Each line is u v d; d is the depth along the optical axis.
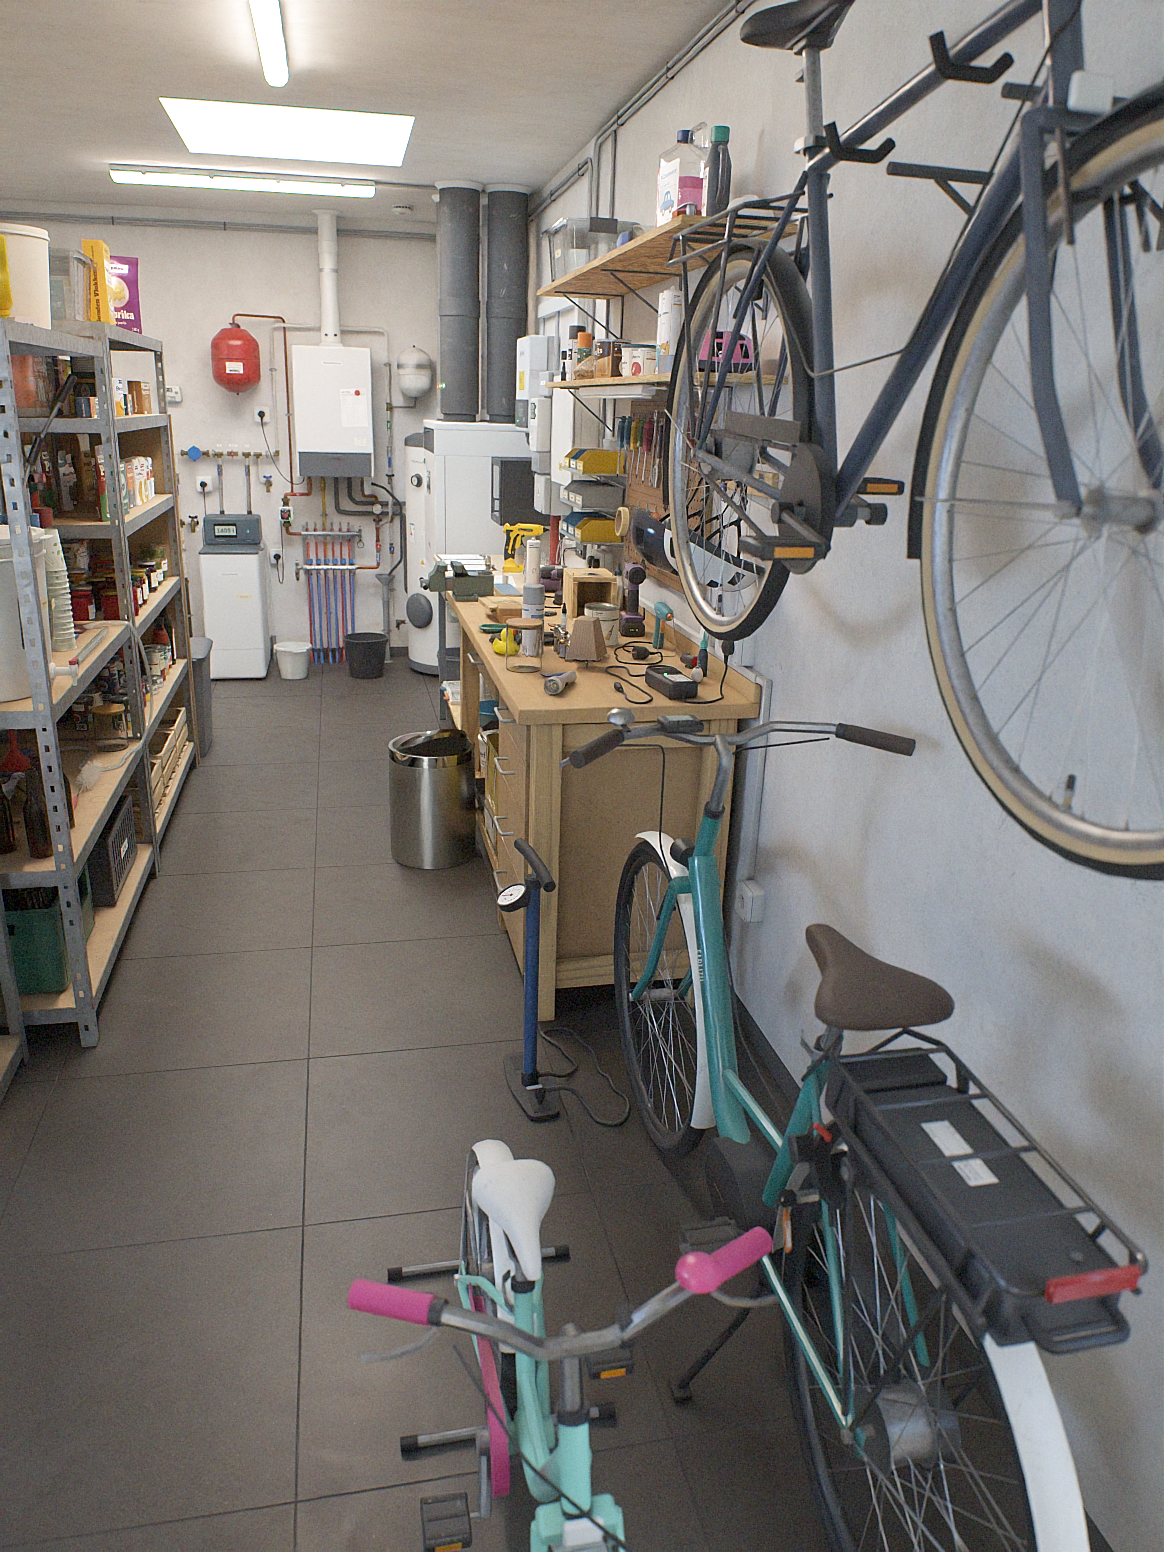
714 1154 1.911
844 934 2.296
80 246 5.874
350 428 6.179
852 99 2.093
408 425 6.561
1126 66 1.366
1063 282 1.513
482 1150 1.790
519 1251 1.452
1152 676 1.382
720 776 1.930
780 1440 1.742
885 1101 1.306
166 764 4.195
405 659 6.964
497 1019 2.932
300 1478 1.651
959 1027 1.866
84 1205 2.198
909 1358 1.423
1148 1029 1.413
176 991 3.010
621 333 3.836
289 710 5.749
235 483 6.458
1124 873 0.987
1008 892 1.711
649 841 2.334
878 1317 1.379
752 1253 1.215
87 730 3.621
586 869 2.885
